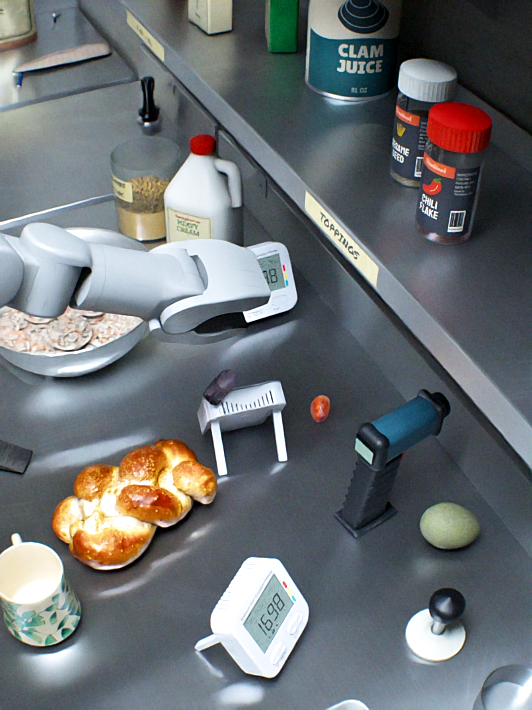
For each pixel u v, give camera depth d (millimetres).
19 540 948
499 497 1082
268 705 892
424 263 736
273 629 912
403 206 802
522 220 793
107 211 1600
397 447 990
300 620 946
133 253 821
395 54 956
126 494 1022
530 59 812
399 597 1002
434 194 725
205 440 1186
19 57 2166
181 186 1374
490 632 962
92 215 1590
